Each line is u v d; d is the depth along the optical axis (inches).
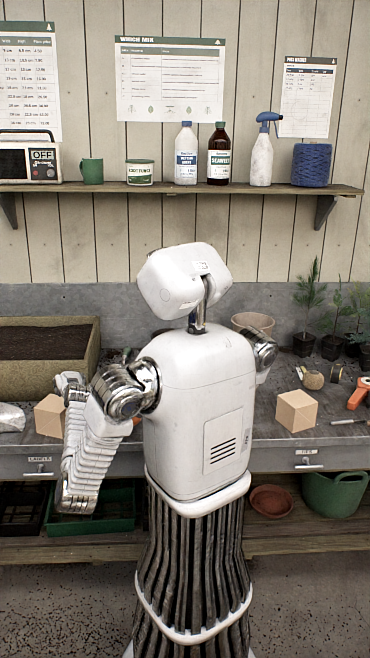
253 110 75.22
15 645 70.88
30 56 70.18
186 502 42.48
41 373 69.55
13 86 71.57
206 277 39.88
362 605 78.01
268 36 71.31
